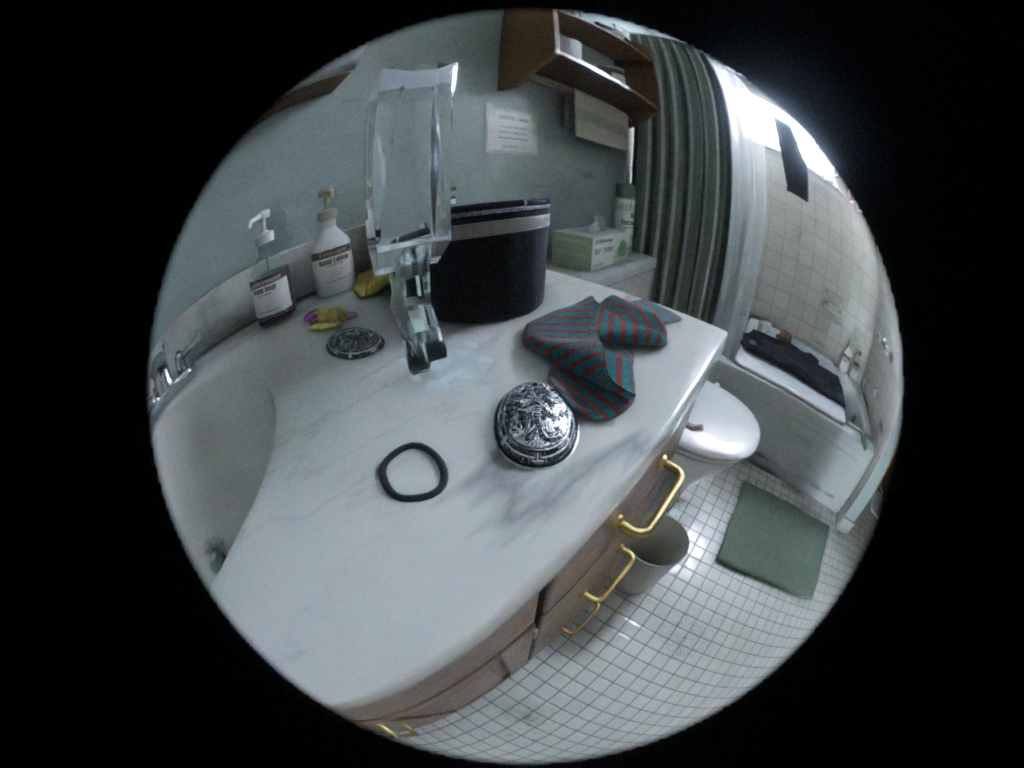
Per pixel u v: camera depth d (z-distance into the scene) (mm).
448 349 286
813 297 1208
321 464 173
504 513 156
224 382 265
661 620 724
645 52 528
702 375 265
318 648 78
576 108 603
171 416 197
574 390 230
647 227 1047
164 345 190
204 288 280
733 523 965
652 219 1005
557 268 773
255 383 267
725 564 844
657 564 843
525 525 150
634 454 188
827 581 565
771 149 905
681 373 262
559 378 244
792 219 1097
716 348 305
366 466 175
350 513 147
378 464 178
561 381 239
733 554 856
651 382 250
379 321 339
